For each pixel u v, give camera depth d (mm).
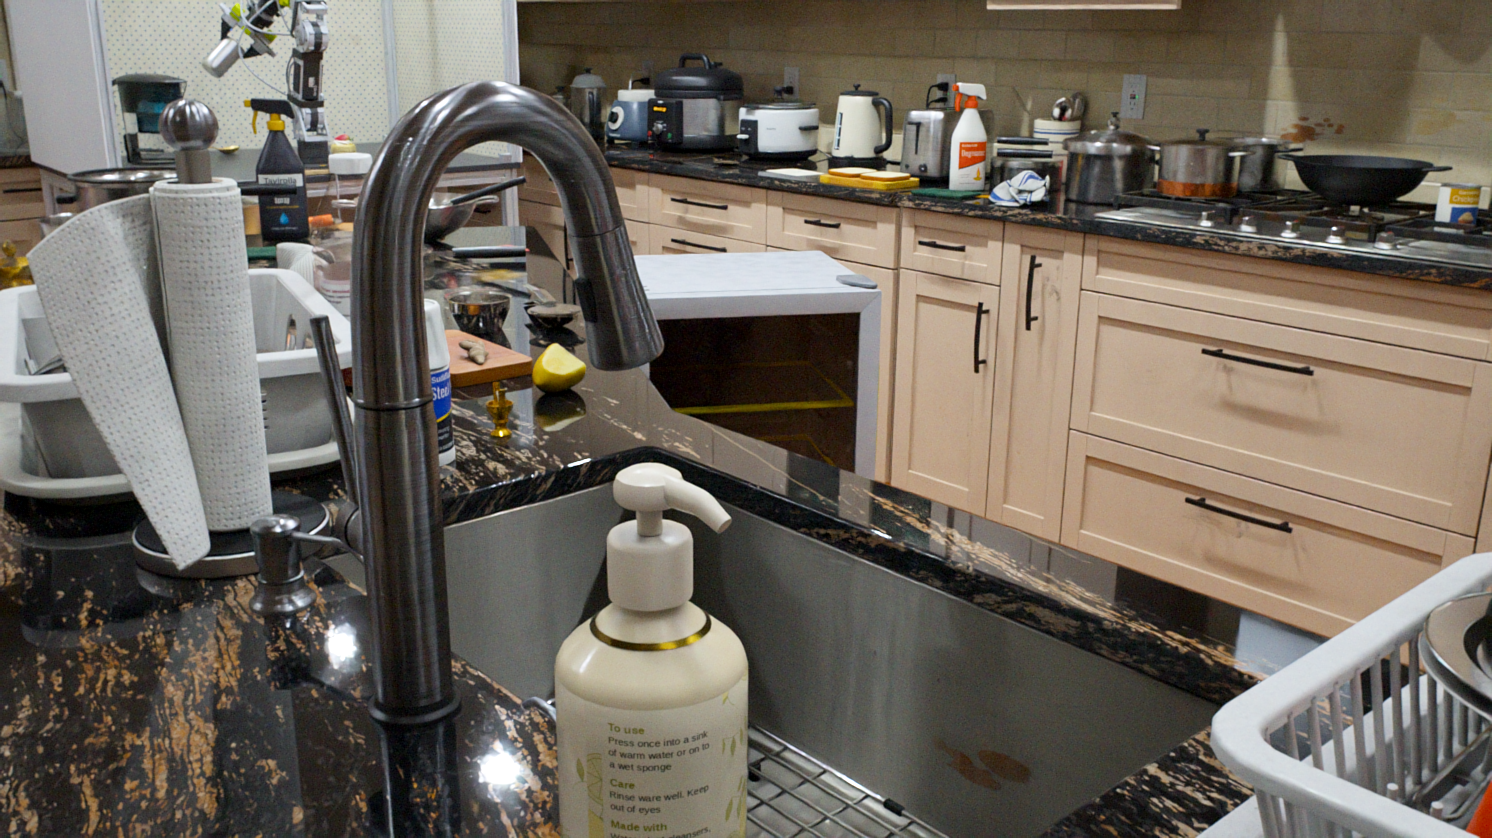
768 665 1290
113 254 993
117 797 747
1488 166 2921
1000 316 3255
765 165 4039
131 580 1035
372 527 792
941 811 1144
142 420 1001
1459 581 744
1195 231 2820
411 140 750
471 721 831
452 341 1731
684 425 1442
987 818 1104
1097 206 3193
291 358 1216
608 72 5262
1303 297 2678
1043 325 3174
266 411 1252
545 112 807
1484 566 765
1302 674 636
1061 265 3103
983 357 3319
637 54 5103
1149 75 3496
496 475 1279
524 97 797
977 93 3407
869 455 2567
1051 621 1016
